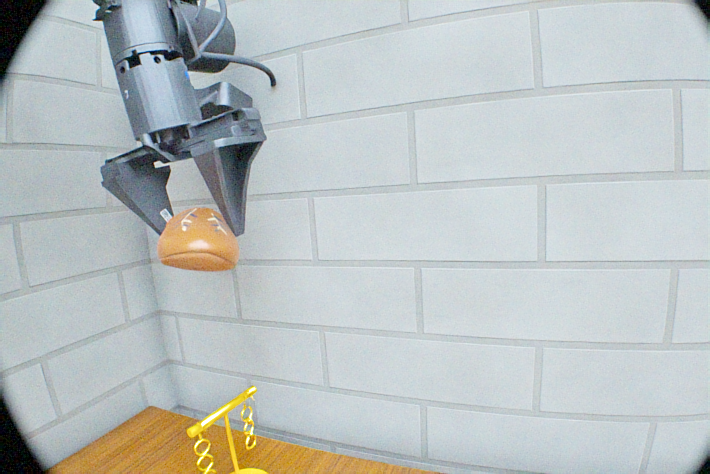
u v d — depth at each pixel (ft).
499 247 1.030
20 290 0.998
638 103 0.852
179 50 0.873
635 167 0.879
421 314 1.140
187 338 1.513
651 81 0.832
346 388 1.277
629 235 0.909
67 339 1.148
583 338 0.987
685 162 0.833
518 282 1.026
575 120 0.913
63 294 1.145
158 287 1.527
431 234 1.090
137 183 0.980
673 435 0.927
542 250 0.992
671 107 0.825
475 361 1.104
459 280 1.083
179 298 1.491
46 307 1.083
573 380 1.012
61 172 1.141
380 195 1.125
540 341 1.029
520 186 0.986
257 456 1.128
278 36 1.158
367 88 1.087
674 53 0.798
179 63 0.866
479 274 1.060
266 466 1.081
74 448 1.114
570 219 0.955
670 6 0.776
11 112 0.945
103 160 1.300
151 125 0.835
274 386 1.388
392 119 1.076
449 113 1.019
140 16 0.775
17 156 0.985
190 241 0.781
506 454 1.115
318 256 1.232
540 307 1.016
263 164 1.250
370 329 1.208
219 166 0.818
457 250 1.071
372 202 1.137
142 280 1.473
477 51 0.967
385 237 1.141
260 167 1.256
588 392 1.002
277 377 1.376
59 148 1.130
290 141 1.201
